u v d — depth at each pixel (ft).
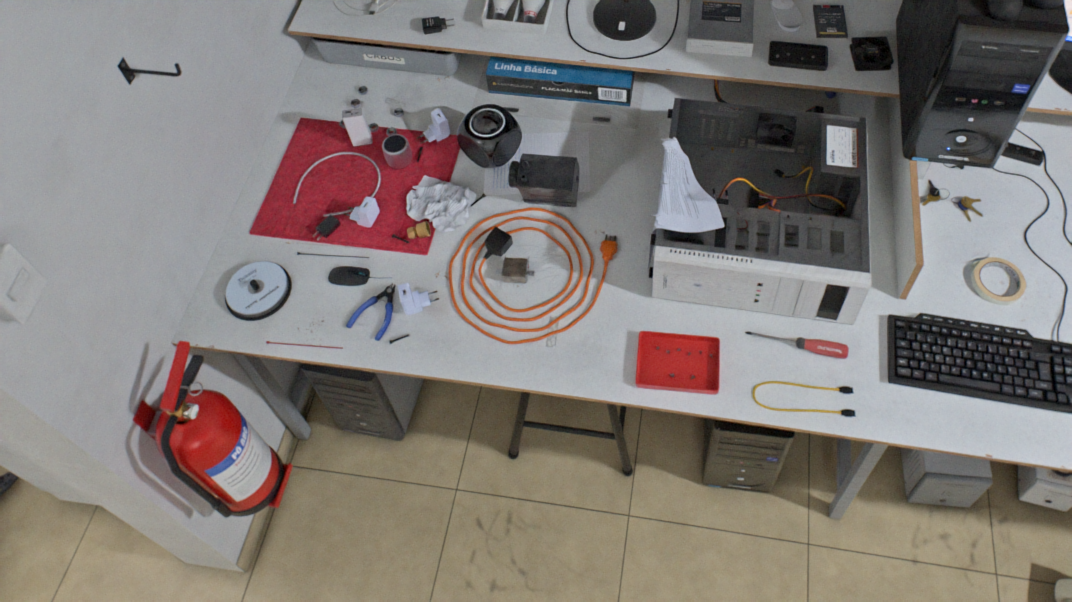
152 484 6.226
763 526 7.930
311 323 6.309
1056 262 6.526
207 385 6.799
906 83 6.576
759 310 6.261
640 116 7.334
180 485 6.587
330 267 6.562
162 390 6.211
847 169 6.352
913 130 6.217
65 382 5.220
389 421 7.985
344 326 6.292
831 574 7.706
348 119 6.911
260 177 7.028
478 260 6.577
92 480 6.003
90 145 5.199
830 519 7.959
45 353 5.029
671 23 7.273
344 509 8.054
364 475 8.220
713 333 6.226
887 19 7.265
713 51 7.056
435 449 8.344
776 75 6.939
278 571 7.771
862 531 7.901
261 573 7.764
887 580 7.677
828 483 8.134
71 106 5.009
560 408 8.547
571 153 7.124
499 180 6.982
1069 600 7.451
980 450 5.759
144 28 5.568
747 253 5.925
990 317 6.283
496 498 8.087
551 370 6.084
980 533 7.886
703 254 5.955
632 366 6.094
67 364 5.219
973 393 5.917
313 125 7.300
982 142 6.162
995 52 5.514
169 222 6.060
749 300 6.172
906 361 6.027
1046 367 5.998
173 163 6.028
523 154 6.549
